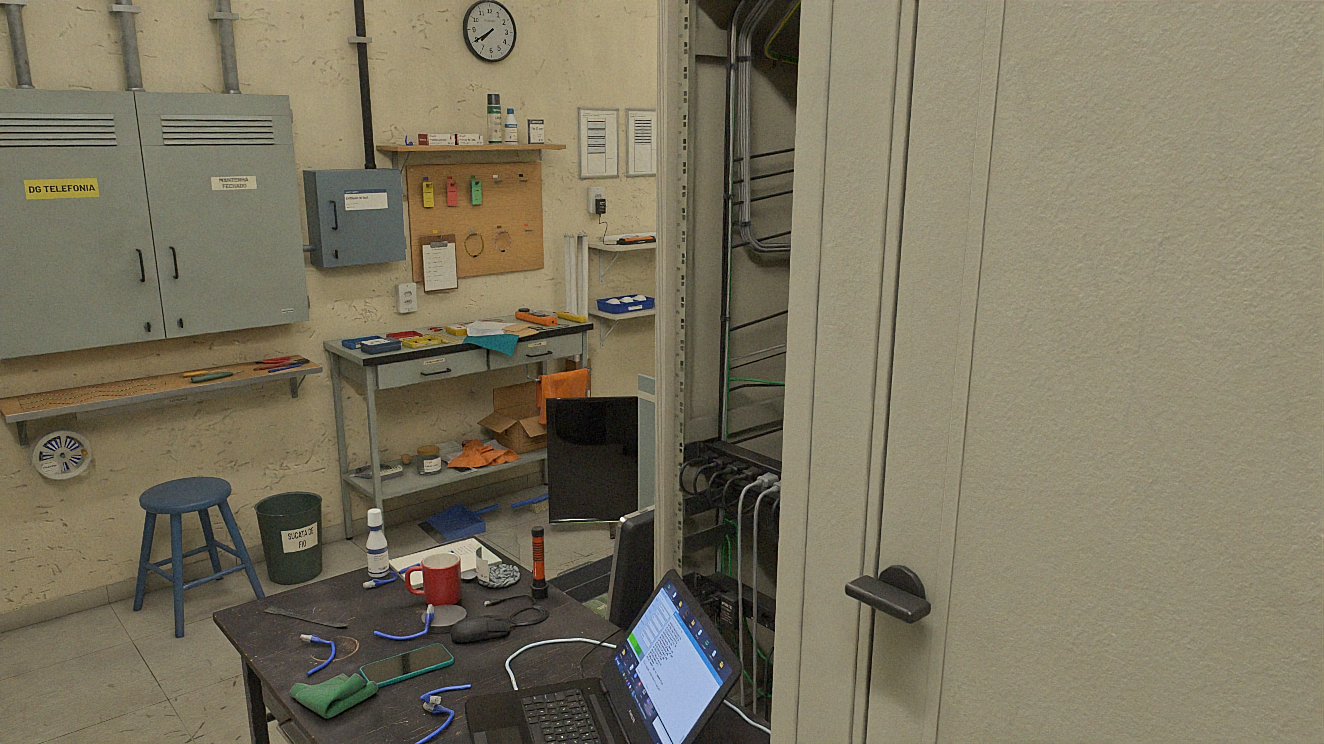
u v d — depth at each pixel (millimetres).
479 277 4270
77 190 3078
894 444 366
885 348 363
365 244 3767
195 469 3643
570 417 4038
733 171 1983
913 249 345
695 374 2085
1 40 2999
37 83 3081
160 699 2956
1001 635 344
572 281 4475
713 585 2128
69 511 3392
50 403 3130
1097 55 285
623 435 4082
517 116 4230
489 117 4013
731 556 2286
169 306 3325
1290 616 271
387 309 4017
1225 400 274
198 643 3271
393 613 1969
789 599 423
